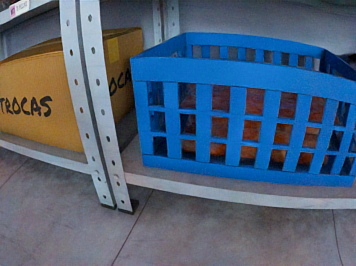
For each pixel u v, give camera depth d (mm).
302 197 338
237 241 412
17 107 504
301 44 529
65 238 422
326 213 425
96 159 435
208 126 362
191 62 320
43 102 457
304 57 601
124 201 471
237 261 371
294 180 361
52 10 730
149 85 422
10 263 332
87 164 454
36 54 409
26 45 893
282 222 435
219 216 473
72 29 316
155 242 424
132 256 395
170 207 504
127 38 582
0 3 417
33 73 428
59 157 477
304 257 340
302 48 534
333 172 330
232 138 360
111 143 402
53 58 392
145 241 426
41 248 387
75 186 569
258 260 364
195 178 405
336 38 521
